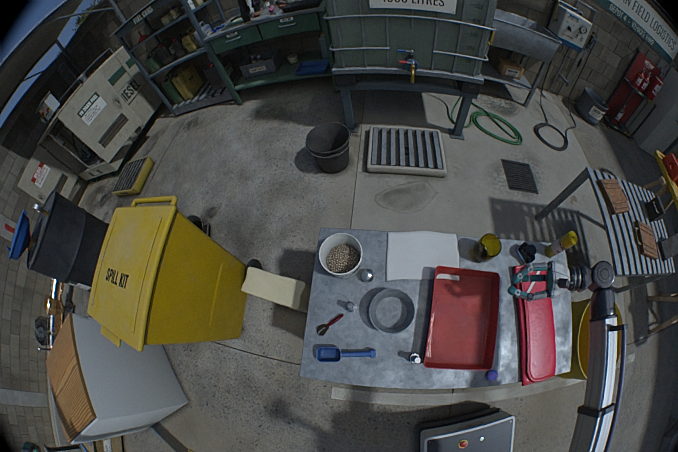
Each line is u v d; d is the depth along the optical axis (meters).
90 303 0.602
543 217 1.274
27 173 1.097
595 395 0.235
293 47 2.114
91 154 2.086
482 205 1.433
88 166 1.934
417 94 1.921
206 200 1.742
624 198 0.646
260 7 1.543
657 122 0.894
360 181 1.608
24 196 1.155
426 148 1.576
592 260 1.146
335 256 0.742
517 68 1.517
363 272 0.707
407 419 1.026
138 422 0.817
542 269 0.431
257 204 1.648
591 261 1.145
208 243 0.946
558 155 1.514
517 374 0.546
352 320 0.693
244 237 1.560
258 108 2.120
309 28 1.388
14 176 0.892
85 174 2.112
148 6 0.917
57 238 0.685
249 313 1.359
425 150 1.636
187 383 1.207
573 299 1.089
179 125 2.321
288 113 2.005
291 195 1.636
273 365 1.225
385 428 1.020
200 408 1.135
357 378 0.625
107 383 0.662
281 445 1.024
